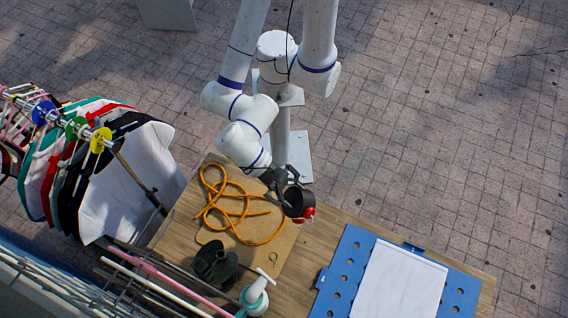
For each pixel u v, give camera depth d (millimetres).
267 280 1211
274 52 1570
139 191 1503
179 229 1476
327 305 1331
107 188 1319
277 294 1356
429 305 1321
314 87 1568
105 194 1324
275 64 1595
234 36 1196
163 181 1655
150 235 1751
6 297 233
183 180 1841
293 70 1573
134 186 1459
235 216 1493
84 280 1506
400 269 1381
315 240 1448
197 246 1444
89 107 1407
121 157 1226
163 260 748
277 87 1727
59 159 1296
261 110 1219
